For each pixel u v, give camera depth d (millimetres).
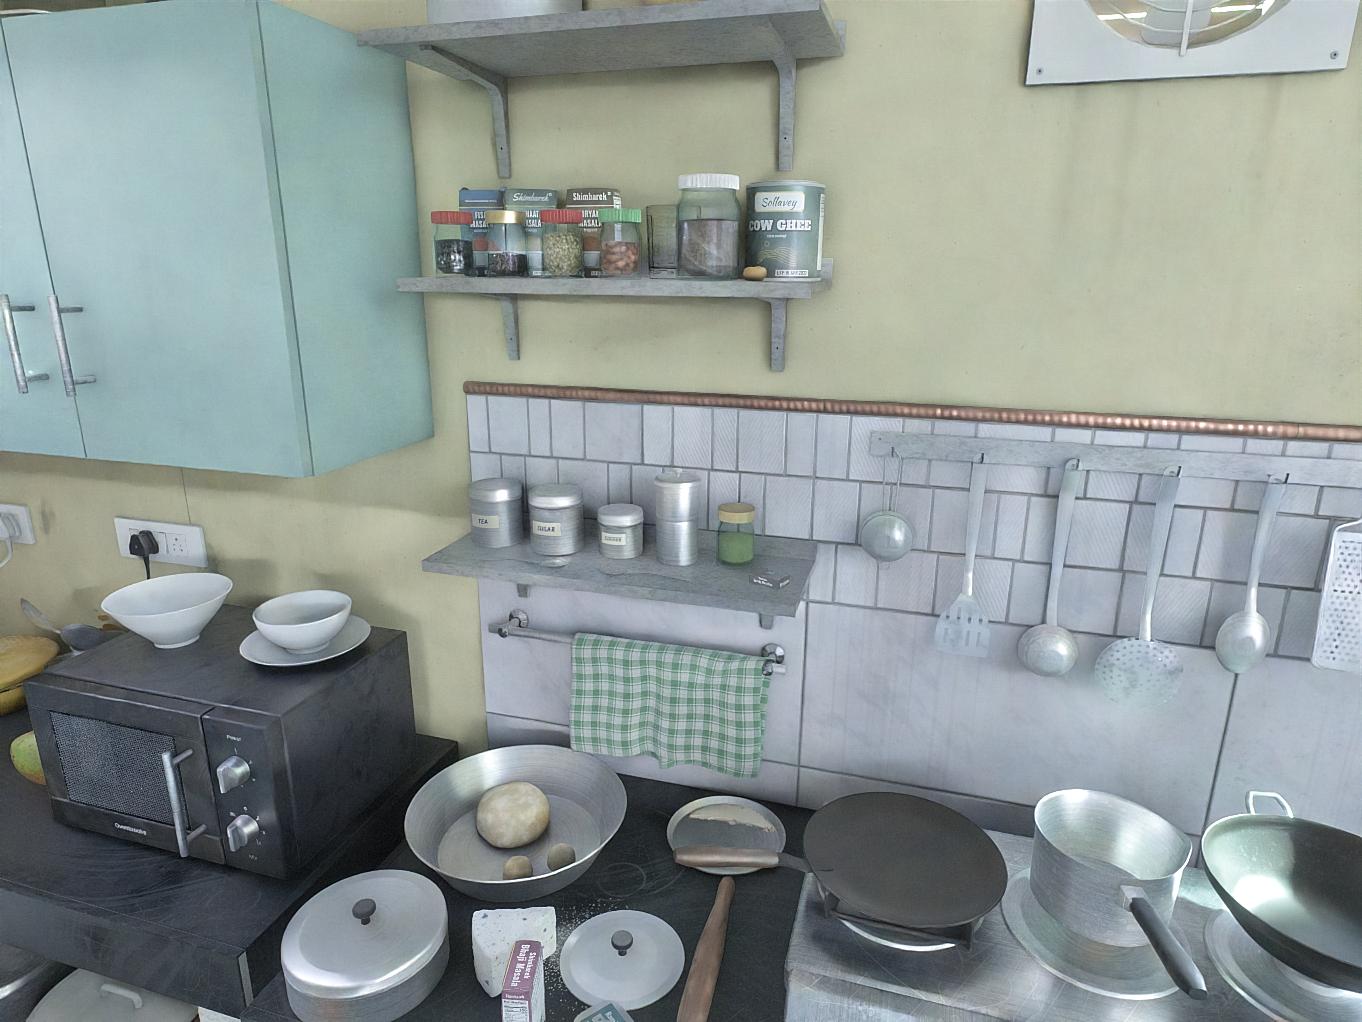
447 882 1245
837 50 1078
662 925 1162
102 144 1104
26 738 1402
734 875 1256
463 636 1543
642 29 987
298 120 1085
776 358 1230
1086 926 967
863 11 1086
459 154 1298
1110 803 1075
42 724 1295
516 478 1413
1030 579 1207
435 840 1315
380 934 1054
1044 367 1134
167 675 1297
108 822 1312
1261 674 1149
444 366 1405
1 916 1247
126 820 1297
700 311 1253
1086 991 950
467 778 1416
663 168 1213
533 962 949
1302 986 955
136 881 1243
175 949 1142
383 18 1277
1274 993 948
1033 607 1216
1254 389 1069
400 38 1029
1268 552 1108
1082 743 1248
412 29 1022
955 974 972
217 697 1233
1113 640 1195
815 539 1287
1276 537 1100
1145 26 991
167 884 1237
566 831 1352
